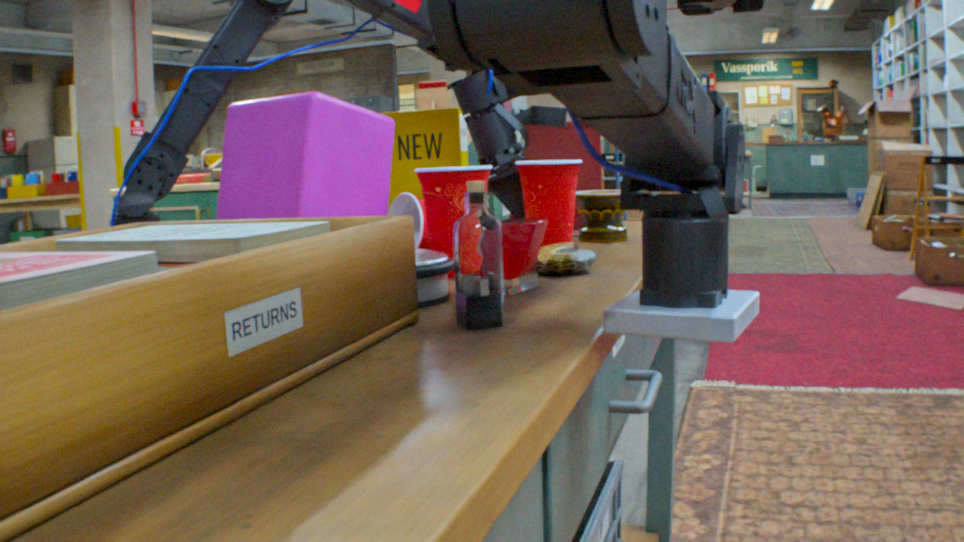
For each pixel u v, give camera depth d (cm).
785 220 870.3
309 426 36.5
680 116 40.3
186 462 32.1
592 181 116.1
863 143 1165.2
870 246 628.6
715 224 50.1
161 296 32.3
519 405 38.5
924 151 722.5
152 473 30.8
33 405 25.5
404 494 28.6
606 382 66.2
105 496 28.4
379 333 52.7
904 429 222.1
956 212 671.2
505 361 46.8
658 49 29.8
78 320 27.7
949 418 226.4
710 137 48.1
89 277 33.2
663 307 51.4
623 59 29.5
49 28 965.8
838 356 308.1
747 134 1435.8
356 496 28.6
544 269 76.7
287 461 32.2
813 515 174.8
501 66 32.4
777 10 1199.0
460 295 56.2
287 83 1250.2
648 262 52.2
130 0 476.6
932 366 282.6
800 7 1185.3
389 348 51.2
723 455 216.9
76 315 27.6
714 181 49.6
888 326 351.8
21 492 24.7
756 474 201.8
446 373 44.8
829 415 241.2
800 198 1216.3
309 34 1447.4
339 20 996.0
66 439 27.0
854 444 215.2
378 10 93.2
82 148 485.5
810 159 1201.4
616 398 71.7
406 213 97.7
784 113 1398.2
